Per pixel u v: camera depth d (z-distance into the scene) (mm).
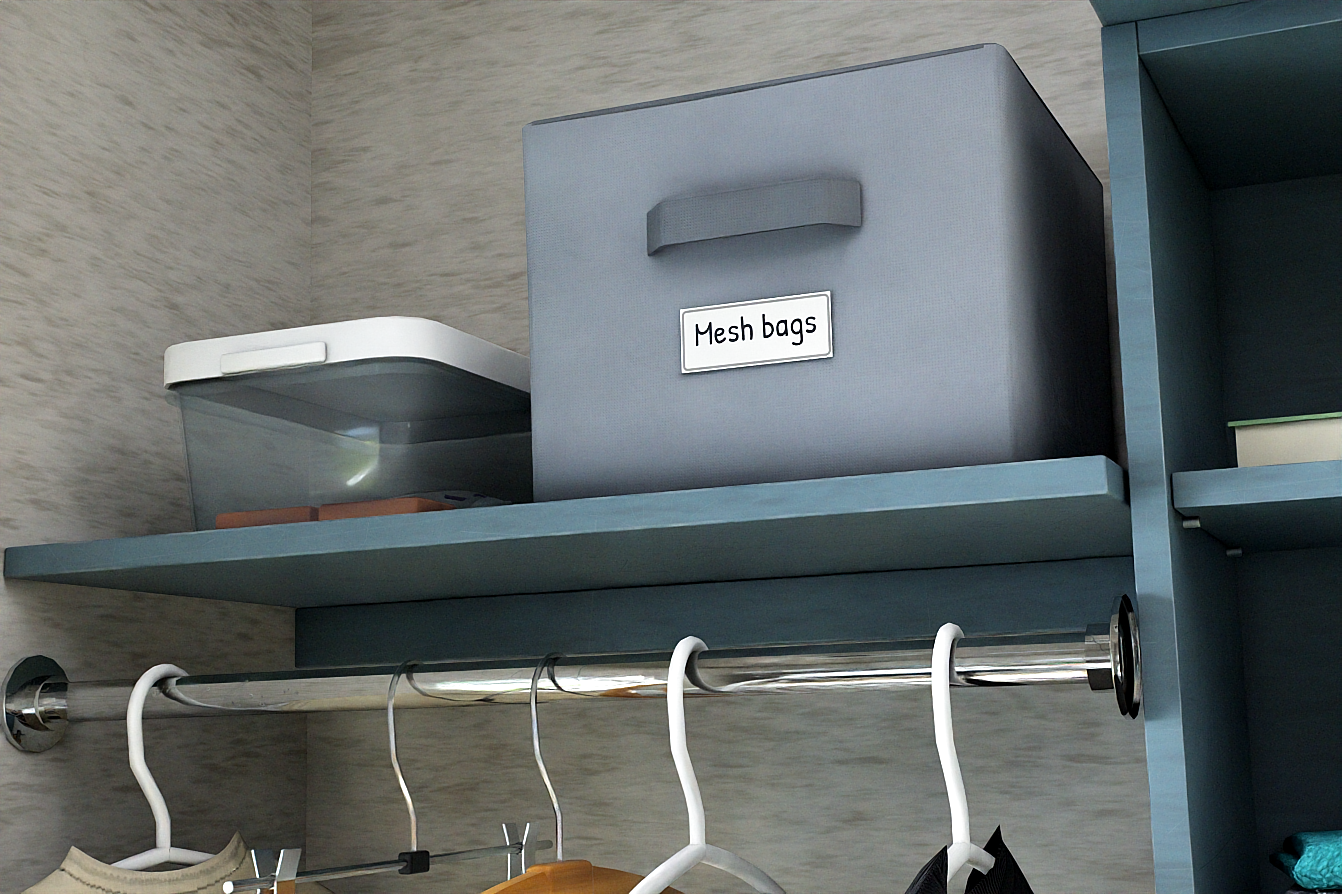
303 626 1404
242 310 1384
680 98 1022
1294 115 1044
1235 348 1164
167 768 1262
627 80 1383
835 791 1246
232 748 1328
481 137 1426
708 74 1357
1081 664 892
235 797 1327
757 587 1266
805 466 967
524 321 1389
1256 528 1014
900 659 927
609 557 1108
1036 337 982
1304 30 920
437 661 1363
